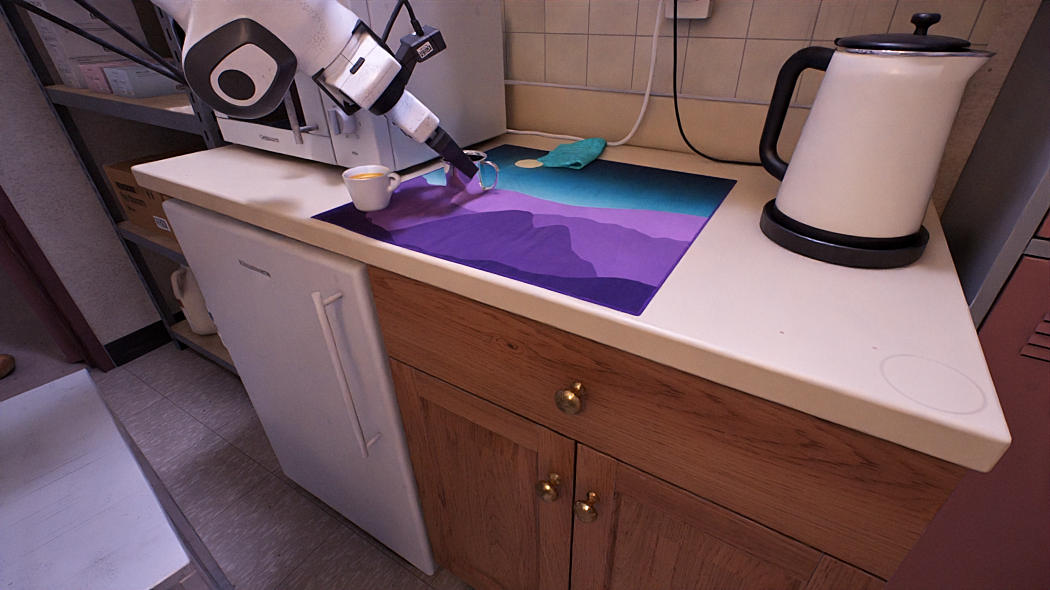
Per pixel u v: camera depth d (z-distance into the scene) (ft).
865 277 1.640
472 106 2.950
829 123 1.638
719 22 2.641
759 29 2.562
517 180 2.554
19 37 4.264
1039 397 1.812
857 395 1.158
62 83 4.750
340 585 3.588
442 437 2.518
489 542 2.794
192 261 3.056
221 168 2.765
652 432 1.676
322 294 2.370
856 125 1.567
